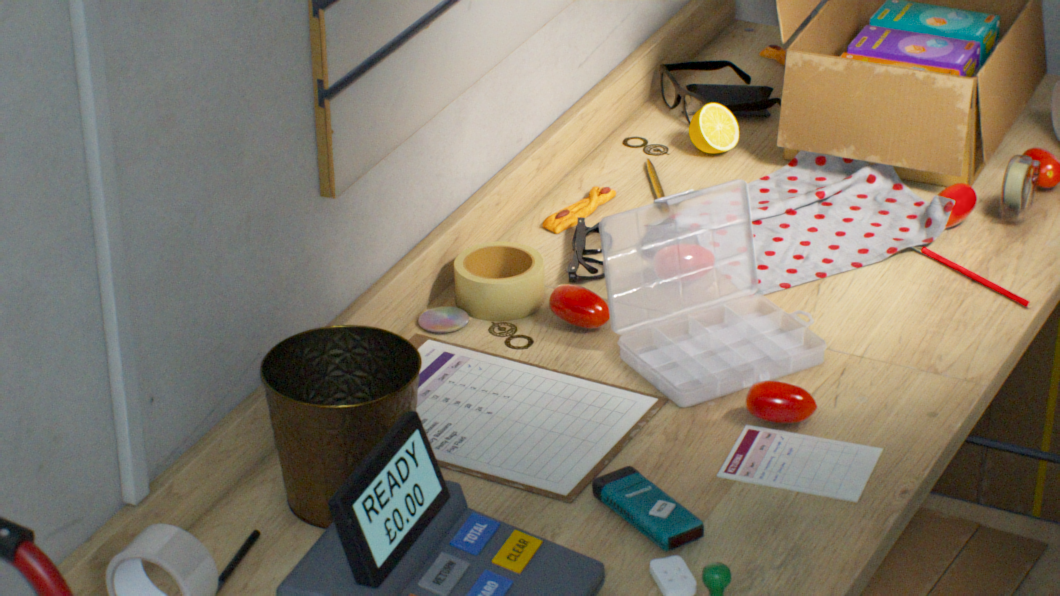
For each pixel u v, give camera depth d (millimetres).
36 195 2468
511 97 3318
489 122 3277
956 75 3336
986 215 3343
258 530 2770
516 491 2835
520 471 2861
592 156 3505
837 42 3605
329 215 2967
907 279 3208
